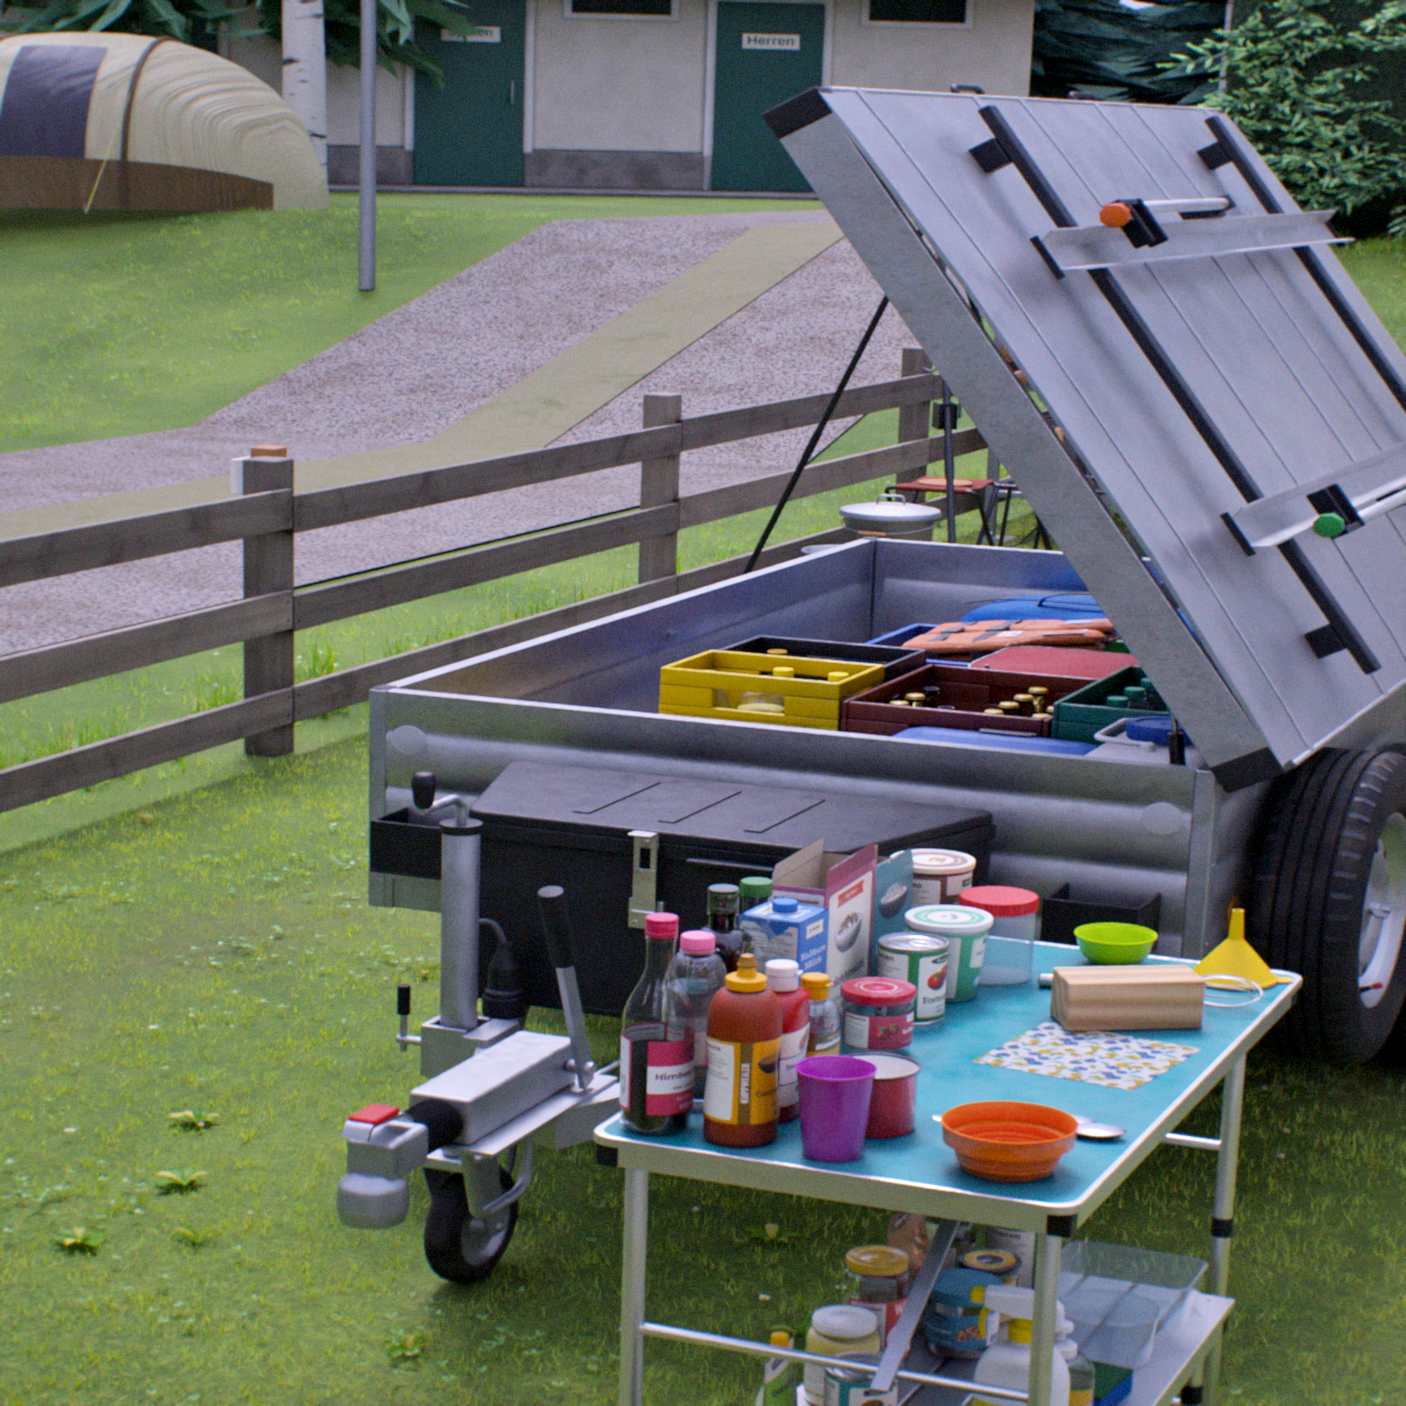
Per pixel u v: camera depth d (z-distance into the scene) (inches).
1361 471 195.30
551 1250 168.77
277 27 1056.38
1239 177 225.90
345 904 242.40
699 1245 170.01
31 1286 161.98
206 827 267.70
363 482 304.50
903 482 456.05
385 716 181.41
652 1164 117.54
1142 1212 176.74
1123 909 162.13
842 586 248.03
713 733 173.49
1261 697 162.91
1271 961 168.86
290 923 236.31
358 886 248.19
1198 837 163.97
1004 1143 112.01
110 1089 195.06
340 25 1062.61
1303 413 201.18
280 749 298.35
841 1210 176.01
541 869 162.17
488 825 162.29
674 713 195.90
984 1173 113.28
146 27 1025.78
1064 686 201.93
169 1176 177.45
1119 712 184.67
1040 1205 111.19
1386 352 230.09
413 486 313.51
